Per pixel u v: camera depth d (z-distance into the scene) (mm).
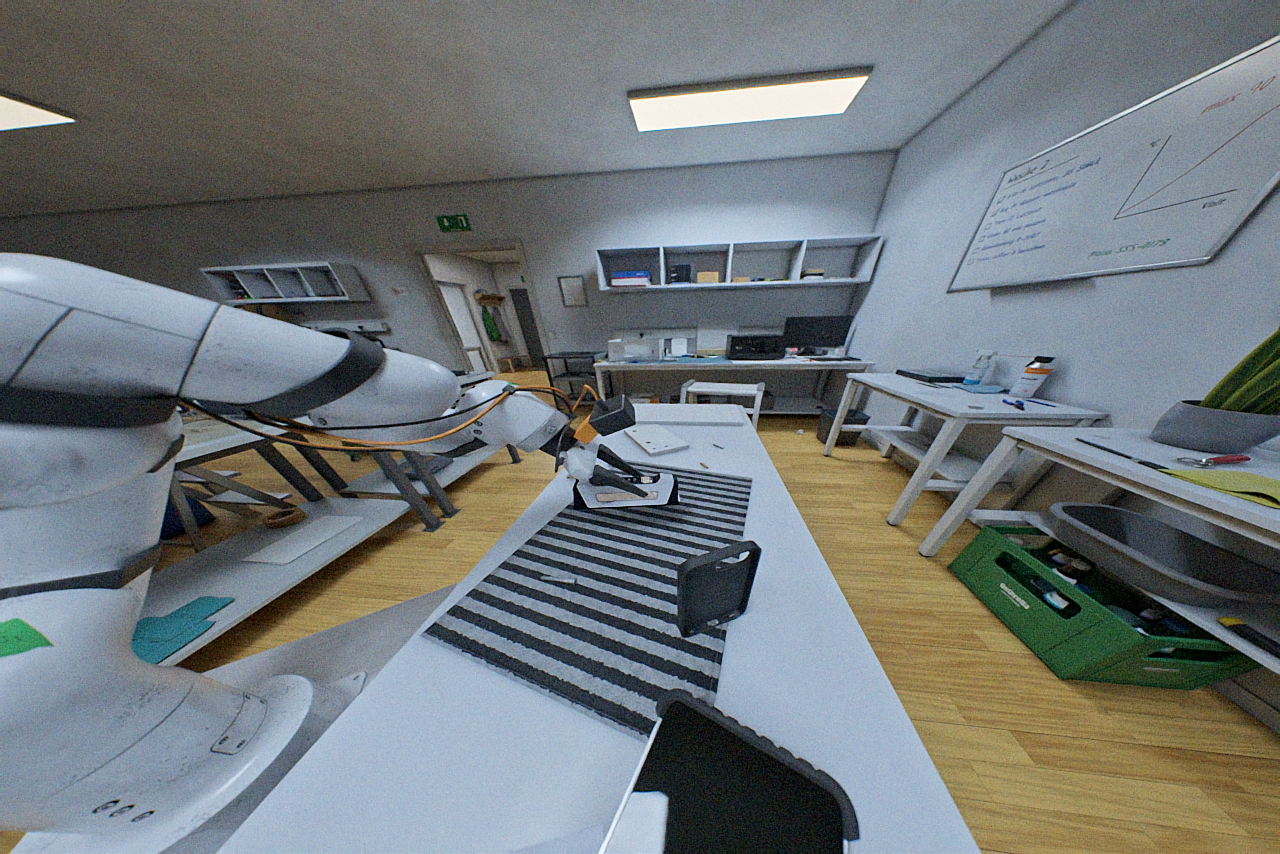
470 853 188
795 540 447
